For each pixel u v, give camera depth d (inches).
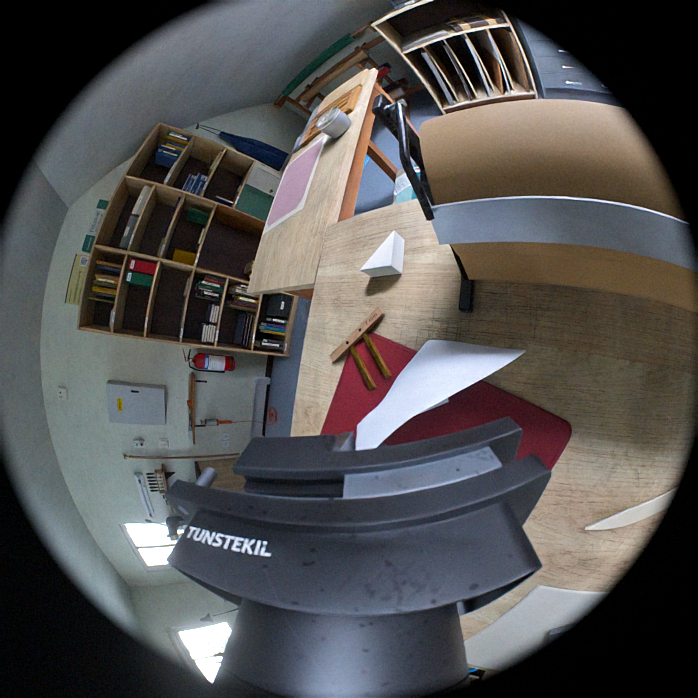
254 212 62.20
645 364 2.50
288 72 40.32
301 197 22.02
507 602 3.18
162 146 32.85
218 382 74.49
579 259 3.06
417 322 10.69
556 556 2.99
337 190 17.64
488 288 8.22
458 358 6.33
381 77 38.10
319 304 16.51
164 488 55.42
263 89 45.87
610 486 2.57
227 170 60.45
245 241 74.01
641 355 2.71
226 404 77.48
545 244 3.36
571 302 5.43
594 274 3.05
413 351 10.59
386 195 57.44
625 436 2.75
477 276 6.37
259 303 70.26
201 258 63.06
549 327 6.15
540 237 3.07
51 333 23.52
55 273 22.01
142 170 36.60
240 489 61.54
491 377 7.79
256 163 57.29
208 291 58.53
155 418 52.94
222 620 34.44
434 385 4.82
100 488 32.78
